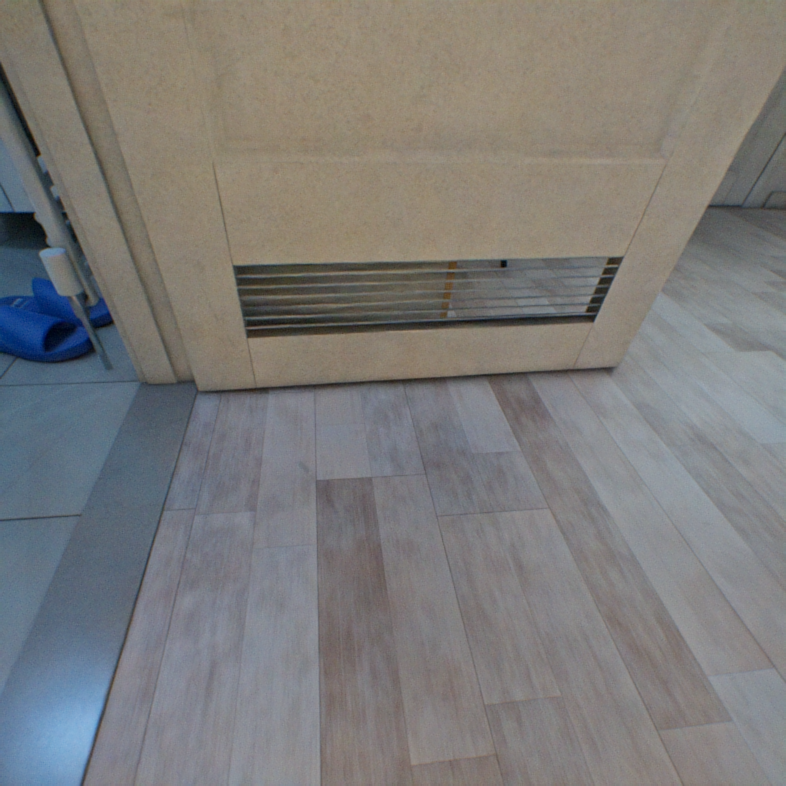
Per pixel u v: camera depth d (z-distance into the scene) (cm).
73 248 78.2
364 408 85.7
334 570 60.7
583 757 46.3
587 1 53.1
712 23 56.9
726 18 56.2
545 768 45.5
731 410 89.4
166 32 49.6
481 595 58.8
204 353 80.1
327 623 55.4
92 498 67.5
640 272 81.0
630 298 84.9
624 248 77.1
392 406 86.4
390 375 90.2
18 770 43.5
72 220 66.1
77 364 92.7
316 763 45.1
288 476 72.5
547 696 50.3
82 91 55.6
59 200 78.7
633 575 61.8
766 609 58.9
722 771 45.8
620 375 96.8
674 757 46.6
